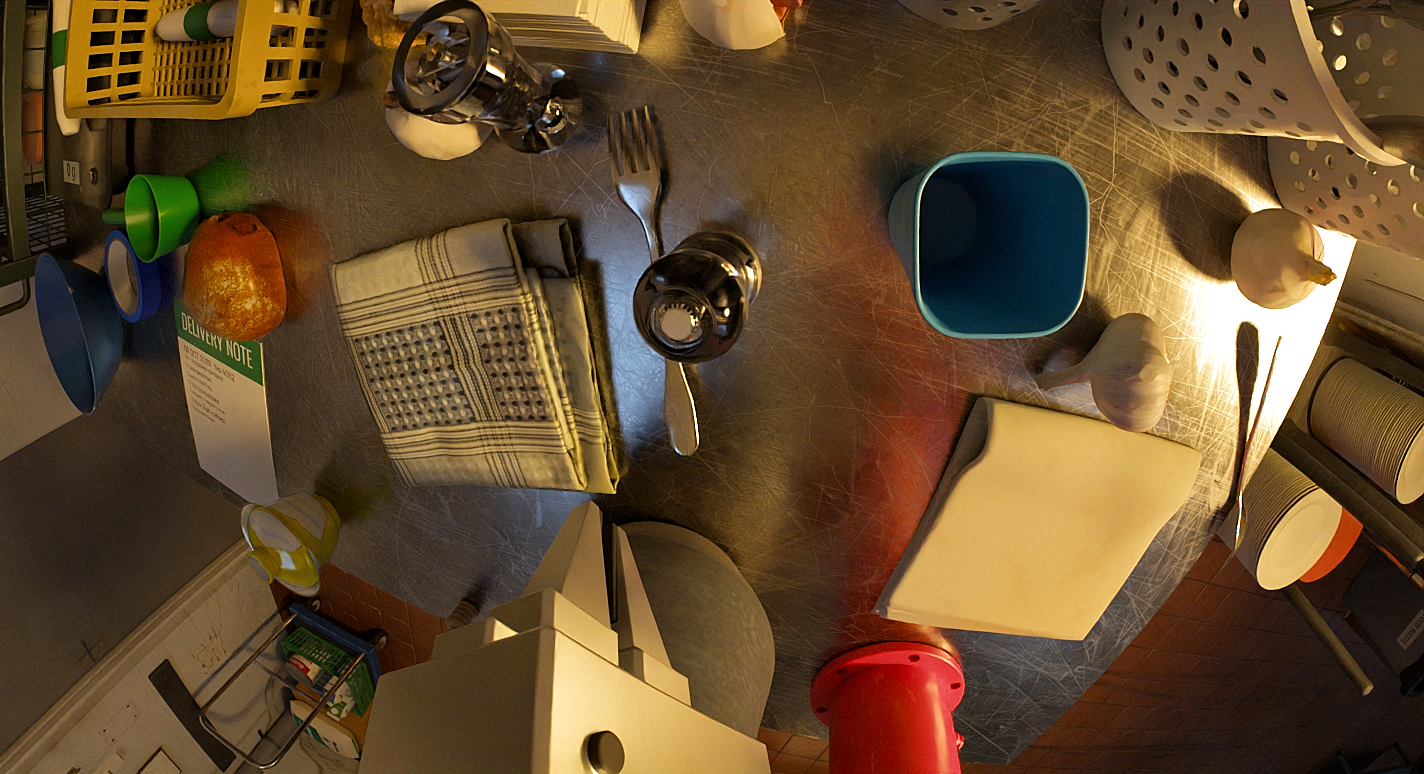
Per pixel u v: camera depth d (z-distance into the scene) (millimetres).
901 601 336
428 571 423
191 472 470
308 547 359
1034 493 286
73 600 972
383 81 267
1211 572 1220
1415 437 469
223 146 302
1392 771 1193
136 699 1141
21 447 760
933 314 181
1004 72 212
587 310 302
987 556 311
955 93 222
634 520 354
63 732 791
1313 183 155
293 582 367
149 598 1329
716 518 341
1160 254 226
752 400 304
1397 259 367
